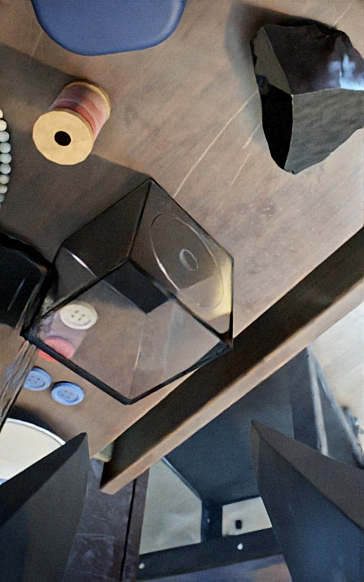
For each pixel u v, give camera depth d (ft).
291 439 0.445
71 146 0.779
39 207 0.993
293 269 1.132
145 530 7.263
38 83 0.854
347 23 0.839
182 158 0.958
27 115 0.884
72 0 0.670
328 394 4.629
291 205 1.036
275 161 0.920
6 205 0.984
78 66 0.844
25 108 0.877
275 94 0.824
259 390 4.553
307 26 0.817
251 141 0.949
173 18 0.700
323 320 1.312
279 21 0.829
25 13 0.787
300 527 0.374
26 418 1.368
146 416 1.735
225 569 3.160
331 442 5.123
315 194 1.025
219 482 5.413
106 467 1.759
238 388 1.443
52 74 0.847
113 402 1.351
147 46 0.720
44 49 0.823
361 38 0.855
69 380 1.289
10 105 0.871
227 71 0.870
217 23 0.823
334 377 5.519
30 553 0.324
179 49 0.843
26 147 0.919
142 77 0.864
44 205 0.991
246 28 0.832
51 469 0.380
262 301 1.179
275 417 4.804
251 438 0.508
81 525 1.822
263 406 4.692
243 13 0.818
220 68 0.866
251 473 5.351
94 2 0.675
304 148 0.896
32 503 0.331
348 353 5.312
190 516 7.090
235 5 0.809
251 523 7.333
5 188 0.934
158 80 0.870
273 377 4.465
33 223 1.013
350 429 5.218
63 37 0.697
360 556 0.285
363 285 1.254
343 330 5.109
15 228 1.016
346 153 0.978
